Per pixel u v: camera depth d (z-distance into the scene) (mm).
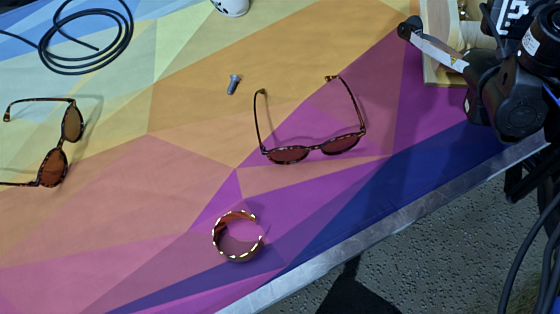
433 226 1270
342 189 535
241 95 623
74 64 677
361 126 531
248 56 662
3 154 595
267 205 530
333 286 1199
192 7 729
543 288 221
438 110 588
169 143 587
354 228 508
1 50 705
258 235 511
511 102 332
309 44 667
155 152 581
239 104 615
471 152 551
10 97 650
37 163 584
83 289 490
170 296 480
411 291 1178
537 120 335
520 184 1201
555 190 1194
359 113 539
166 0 743
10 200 557
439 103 594
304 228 512
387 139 569
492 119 350
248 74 643
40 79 665
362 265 1224
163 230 522
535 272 1183
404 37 557
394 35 666
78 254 512
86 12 732
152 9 733
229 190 544
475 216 1278
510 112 336
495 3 375
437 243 1243
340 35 673
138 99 631
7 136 611
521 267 1192
